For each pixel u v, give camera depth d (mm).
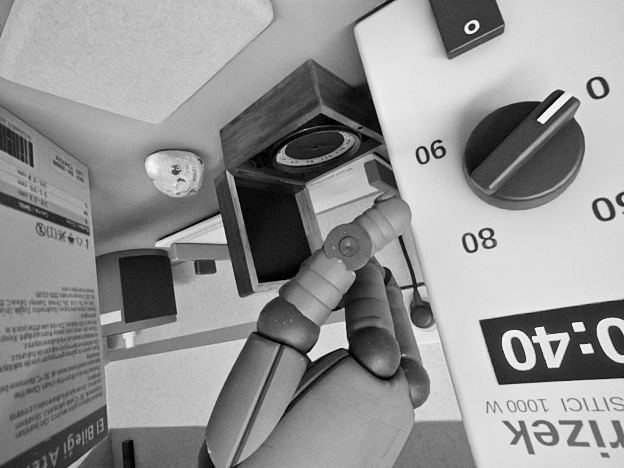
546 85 126
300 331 92
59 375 194
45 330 189
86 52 149
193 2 137
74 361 209
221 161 316
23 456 161
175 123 242
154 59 161
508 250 128
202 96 219
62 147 240
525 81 129
